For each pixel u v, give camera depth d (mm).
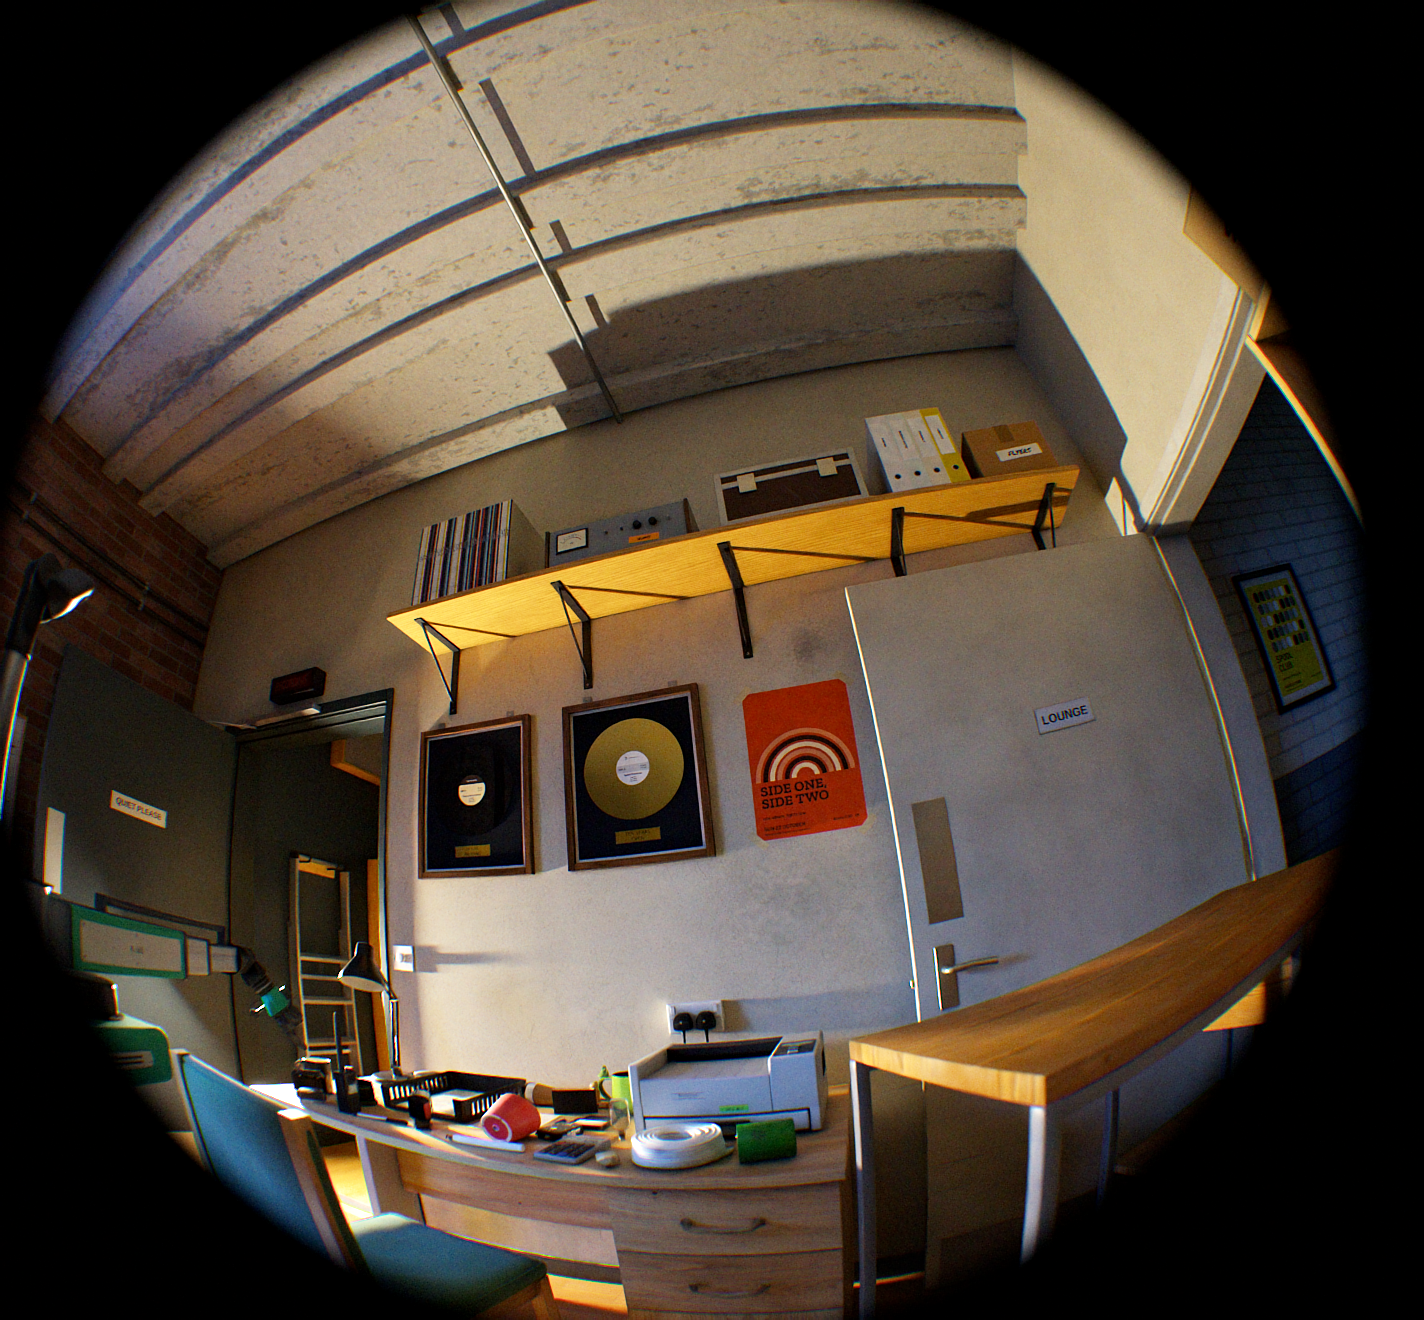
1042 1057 439
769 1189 755
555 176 1488
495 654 2140
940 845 1388
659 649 1983
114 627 2080
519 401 2386
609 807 1800
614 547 1834
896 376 2210
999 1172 968
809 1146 874
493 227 1591
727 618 1966
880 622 1661
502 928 1737
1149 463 1412
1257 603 1489
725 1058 1246
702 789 1744
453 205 1537
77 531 1837
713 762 1793
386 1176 1209
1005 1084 434
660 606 2045
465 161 1395
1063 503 1671
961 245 1768
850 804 1642
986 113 1227
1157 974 564
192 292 1475
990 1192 945
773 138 1379
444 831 1902
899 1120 1236
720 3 928
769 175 1562
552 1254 1218
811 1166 767
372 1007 2901
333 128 1092
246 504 2594
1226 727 1271
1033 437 1619
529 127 1327
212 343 1722
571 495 2349
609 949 1640
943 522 1750
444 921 1788
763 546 1808
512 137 1349
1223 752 1219
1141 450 1438
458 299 1882
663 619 2023
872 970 1444
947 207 1566
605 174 1474
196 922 901
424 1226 824
